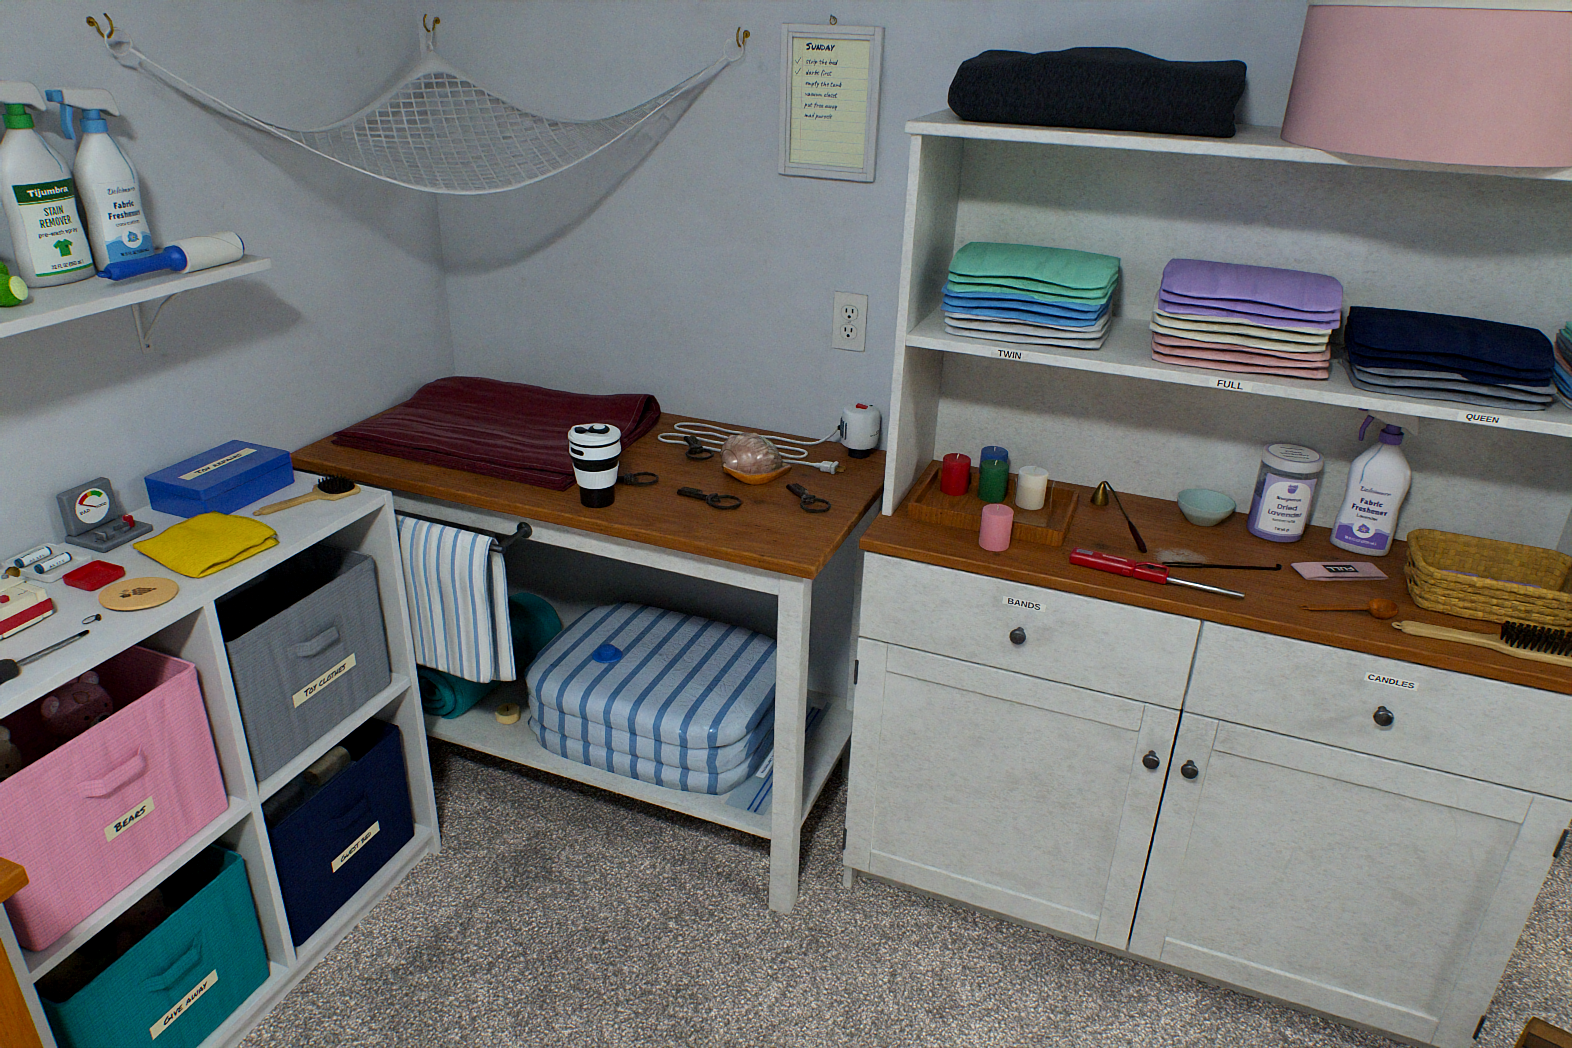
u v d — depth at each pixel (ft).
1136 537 5.998
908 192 5.494
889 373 7.032
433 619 6.589
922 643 6.132
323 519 5.875
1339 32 4.542
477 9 7.102
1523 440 5.753
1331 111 4.625
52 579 5.166
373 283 7.374
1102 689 5.820
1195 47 5.668
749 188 6.890
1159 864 6.125
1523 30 4.125
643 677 7.217
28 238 4.917
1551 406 5.029
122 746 4.916
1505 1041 6.247
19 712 5.366
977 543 5.989
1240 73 4.867
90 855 4.863
